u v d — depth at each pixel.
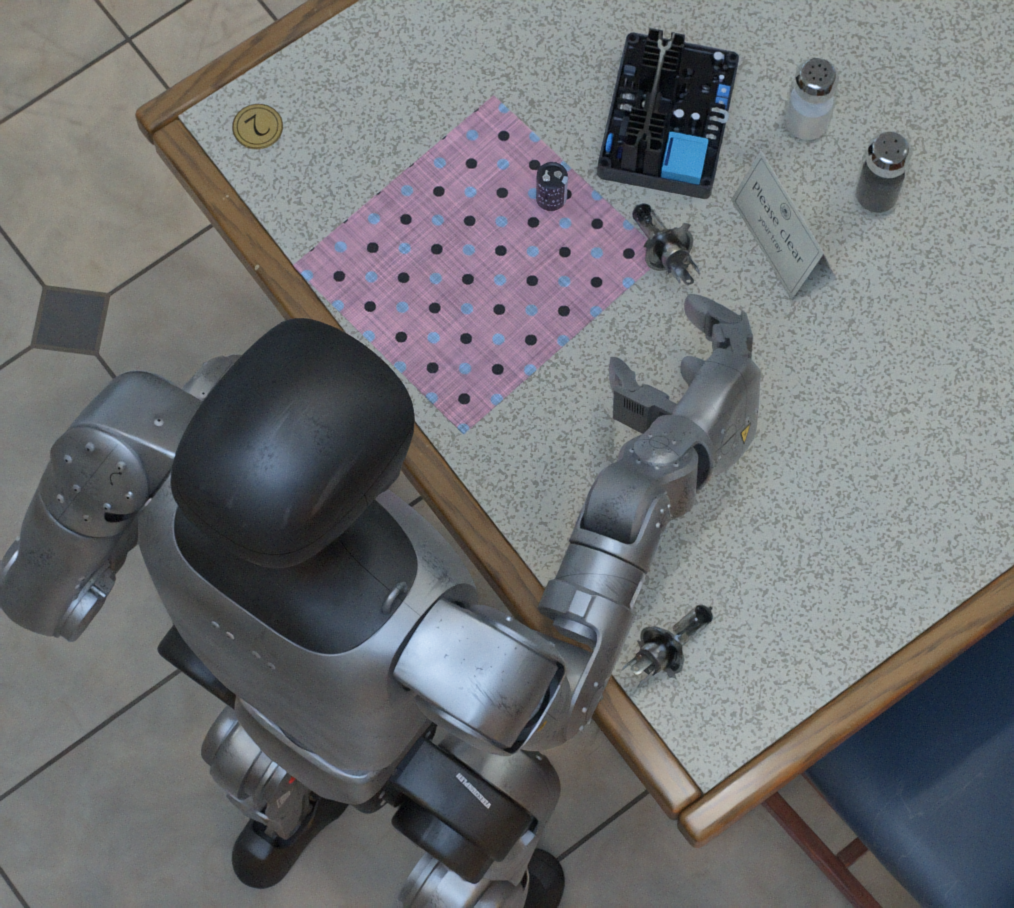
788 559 2.073
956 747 2.295
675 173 2.157
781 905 2.733
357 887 2.735
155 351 2.942
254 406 1.497
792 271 2.136
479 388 2.119
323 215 2.173
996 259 2.165
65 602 1.839
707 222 2.174
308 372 1.508
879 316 2.146
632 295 2.151
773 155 2.196
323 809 2.724
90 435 1.700
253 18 3.090
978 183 2.189
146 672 2.813
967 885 2.256
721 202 2.181
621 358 2.131
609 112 2.186
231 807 2.763
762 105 2.213
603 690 1.870
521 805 2.099
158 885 2.734
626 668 2.041
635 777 2.779
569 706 1.784
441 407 2.113
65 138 3.033
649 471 1.898
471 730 1.657
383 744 1.773
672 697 2.033
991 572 2.071
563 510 2.085
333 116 2.205
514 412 2.114
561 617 1.866
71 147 3.029
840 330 2.142
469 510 2.084
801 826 2.557
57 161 3.023
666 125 2.188
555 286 2.151
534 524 2.081
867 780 2.287
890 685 2.038
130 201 3.006
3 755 2.780
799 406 2.118
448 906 2.328
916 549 2.077
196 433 1.510
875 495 2.092
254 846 2.692
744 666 2.042
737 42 2.233
